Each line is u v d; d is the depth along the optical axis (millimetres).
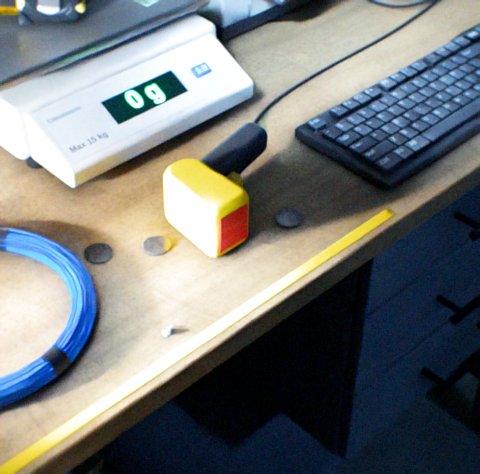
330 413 1254
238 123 1101
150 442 1504
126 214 973
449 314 1289
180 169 930
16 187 1004
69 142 983
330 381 1218
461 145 1073
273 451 1494
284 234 953
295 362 1261
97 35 1044
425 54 1223
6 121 994
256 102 1135
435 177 1028
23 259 920
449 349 1356
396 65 1202
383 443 1742
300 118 1110
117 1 1104
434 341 1299
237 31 1240
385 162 1009
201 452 1491
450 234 1158
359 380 1183
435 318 1260
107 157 993
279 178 1023
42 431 767
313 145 1058
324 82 1170
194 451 1492
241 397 1574
